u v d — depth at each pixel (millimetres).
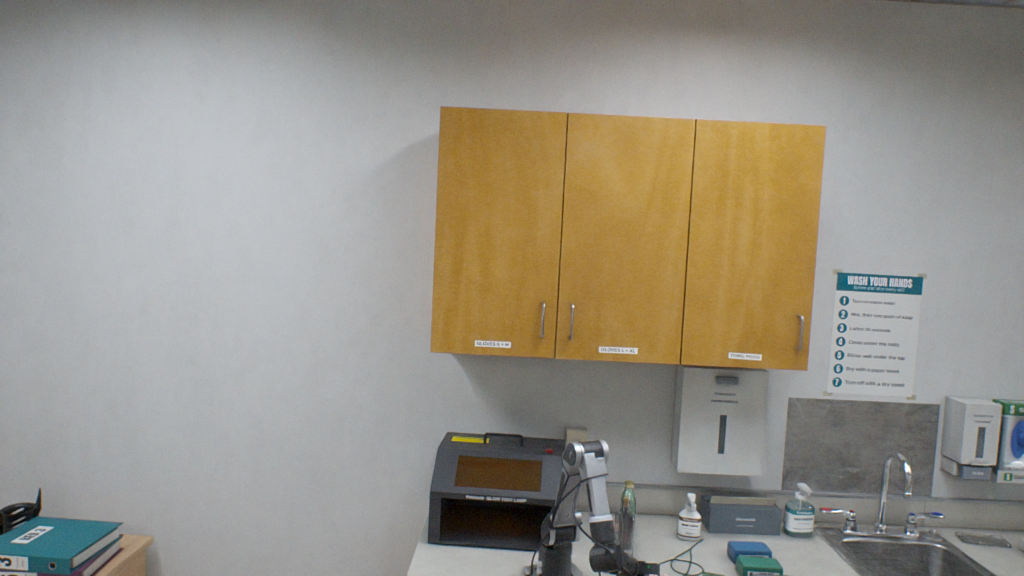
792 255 2008
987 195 2319
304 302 2357
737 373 2250
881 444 2379
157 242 2346
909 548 2235
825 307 2348
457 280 2018
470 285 2019
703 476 2391
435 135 2316
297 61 2301
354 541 2415
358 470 2397
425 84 2304
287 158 2324
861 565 2053
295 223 2339
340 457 2394
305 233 2341
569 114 1983
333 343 2366
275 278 2352
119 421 2390
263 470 2399
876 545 2235
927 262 2336
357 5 2287
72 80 2309
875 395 2367
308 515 2409
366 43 2296
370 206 2333
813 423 2375
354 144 2319
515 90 2304
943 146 2308
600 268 2014
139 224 2342
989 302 2344
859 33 2284
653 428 2381
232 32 2296
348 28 2293
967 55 2287
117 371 2378
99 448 2397
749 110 2304
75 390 2383
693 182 1995
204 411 2386
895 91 2297
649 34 2289
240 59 2302
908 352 2355
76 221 2342
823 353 2359
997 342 2353
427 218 2335
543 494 2045
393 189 2329
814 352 2359
